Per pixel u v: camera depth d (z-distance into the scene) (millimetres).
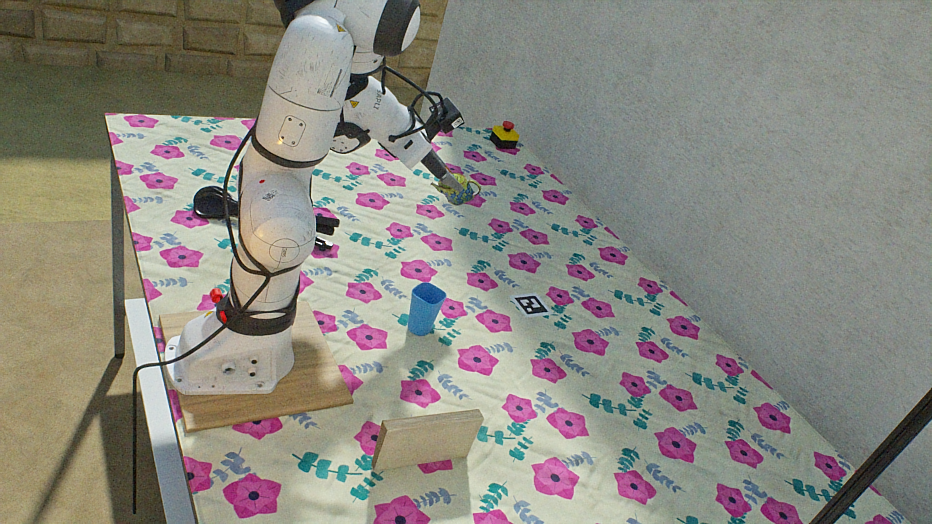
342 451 1189
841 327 1639
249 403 1206
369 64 1181
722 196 1892
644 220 2141
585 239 2017
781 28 1707
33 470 1954
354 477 1153
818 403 1703
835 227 1632
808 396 1724
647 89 2089
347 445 1202
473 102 2901
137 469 2040
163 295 1378
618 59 2180
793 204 1718
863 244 1580
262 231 1003
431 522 1123
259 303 1157
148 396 1972
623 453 1362
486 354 1492
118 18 3960
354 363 1366
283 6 970
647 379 1569
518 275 1772
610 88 2219
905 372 1525
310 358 1331
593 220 2127
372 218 1807
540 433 1346
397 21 981
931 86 1436
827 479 1458
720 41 1858
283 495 1092
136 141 1805
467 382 1407
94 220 2890
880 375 1571
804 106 1673
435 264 1714
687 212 1998
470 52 2890
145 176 1690
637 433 1418
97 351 2348
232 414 1178
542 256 1878
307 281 1531
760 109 1774
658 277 1952
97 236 2819
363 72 1202
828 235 1648
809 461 1489
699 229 1967
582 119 2342
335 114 1007
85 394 2198
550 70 2463
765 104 1761
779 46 1716
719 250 1915
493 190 2112
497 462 1260
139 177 1680
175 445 1868
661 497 1296
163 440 1870
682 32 1962
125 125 1854
